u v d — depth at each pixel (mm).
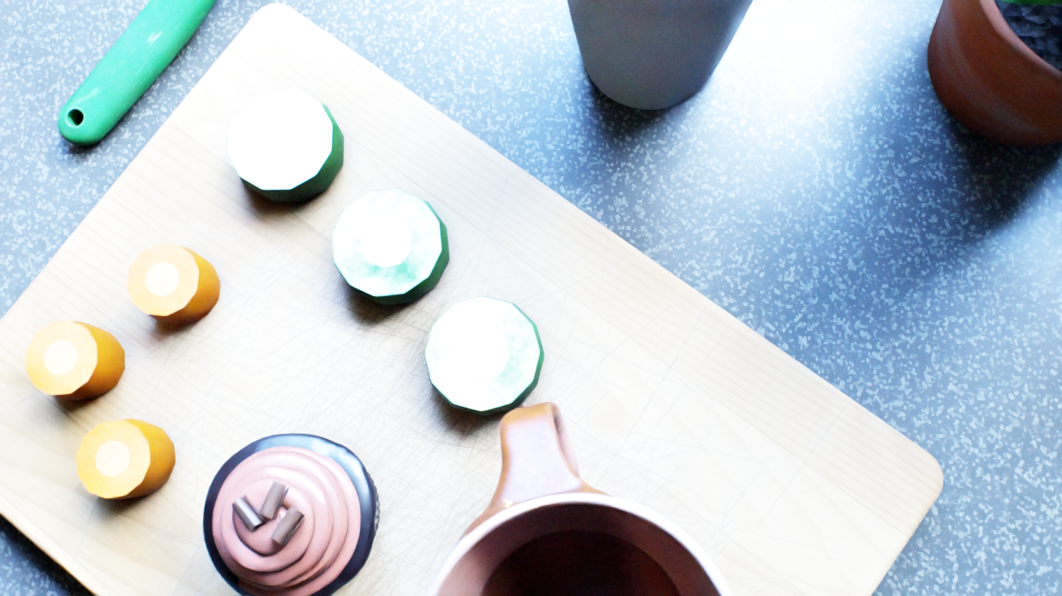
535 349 376
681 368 391
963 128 425
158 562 391
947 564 391
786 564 374
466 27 449
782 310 415
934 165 422
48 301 415
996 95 372
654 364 392
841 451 381
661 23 332
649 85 398
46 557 416
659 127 434
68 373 383
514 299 401
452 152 415
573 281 401
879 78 432
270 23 432
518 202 409
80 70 459
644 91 407
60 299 415
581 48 407
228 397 402
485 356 377
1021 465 396
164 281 388
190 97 428
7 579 415
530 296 401
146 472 374
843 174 424
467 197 411
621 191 430
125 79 439
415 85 446
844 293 415
